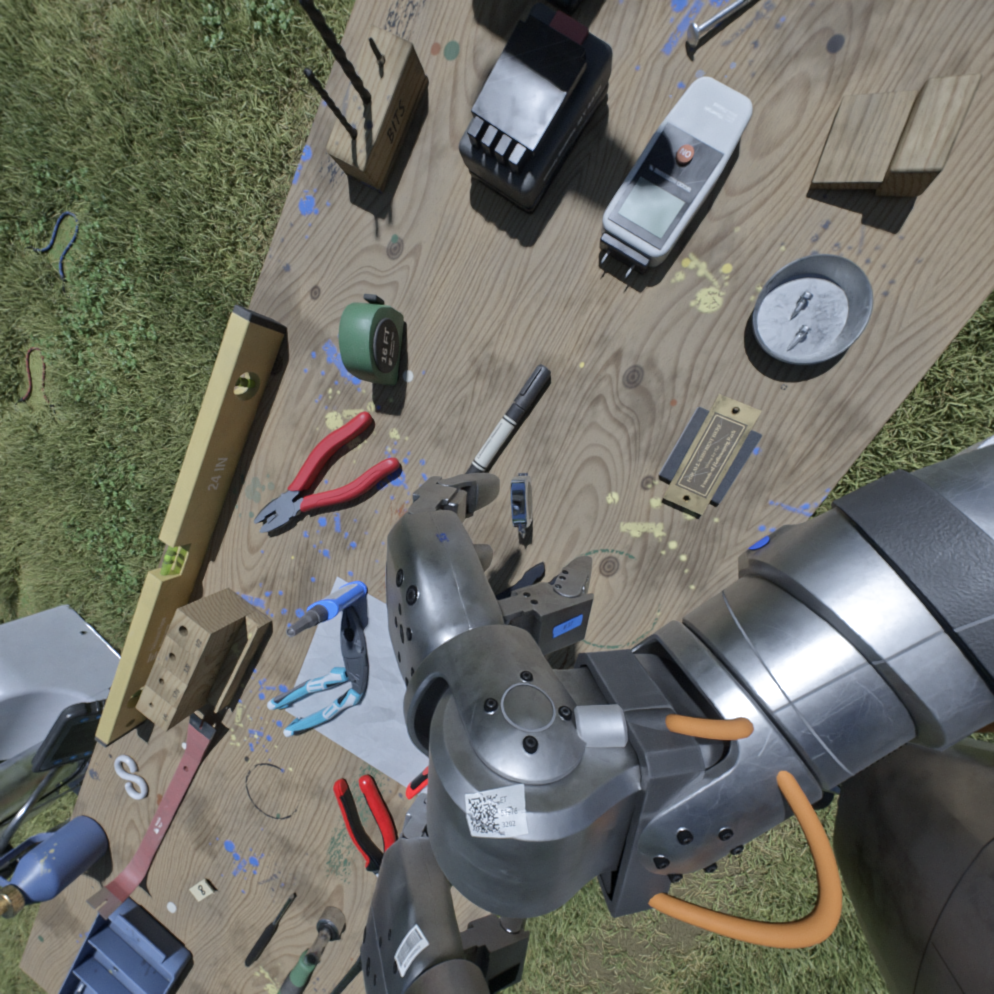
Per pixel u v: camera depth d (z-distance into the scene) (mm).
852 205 326
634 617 415
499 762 108
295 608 508
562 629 199
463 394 420
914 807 252
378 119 361
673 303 365
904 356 333
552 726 115
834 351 330
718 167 321
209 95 1181
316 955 524
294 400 464
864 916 278
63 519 1585
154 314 1327
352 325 361
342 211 419
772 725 108
